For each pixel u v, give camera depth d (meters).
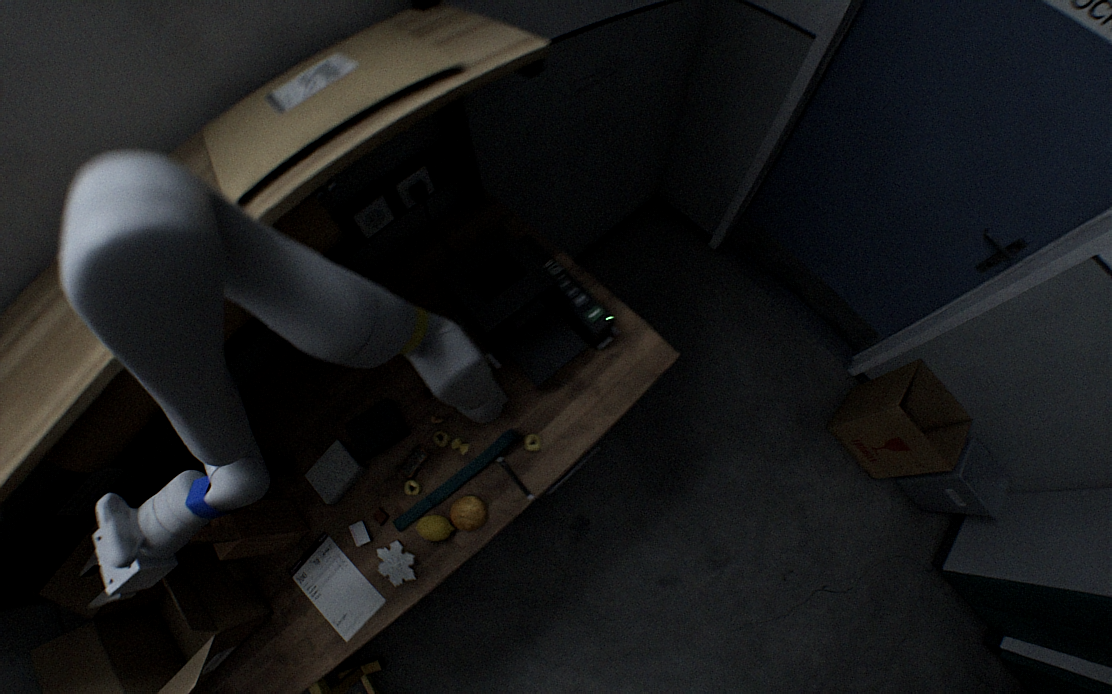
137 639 0.509
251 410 0.819
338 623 0.643
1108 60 0.405
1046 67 0.510
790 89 1.088
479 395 0.631
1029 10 0.469
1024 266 0.809
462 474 0.761
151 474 0.737
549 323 0.834
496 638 1.355
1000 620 1.043
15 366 0.273
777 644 1.294
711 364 1.793
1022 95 0.590
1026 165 0.677
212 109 0.416
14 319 0.301
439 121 0.776
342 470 0.733
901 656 1.197
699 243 2.054
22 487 0.441
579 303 0.813
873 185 1.159
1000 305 0.904
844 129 1.109
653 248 2.039
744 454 1.629
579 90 1.012
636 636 1.350
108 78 0.282
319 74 0.386
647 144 1.565
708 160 1.633
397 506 0.745
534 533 1.527
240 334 0.717
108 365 0.276
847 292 1.589
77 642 0.411
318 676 0.594
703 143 1.582
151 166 0.145
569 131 1.135
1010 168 0.719
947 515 1.438
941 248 1.067
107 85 0.286
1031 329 0.840
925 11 0.650
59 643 0.388
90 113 0.289
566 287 0.828
